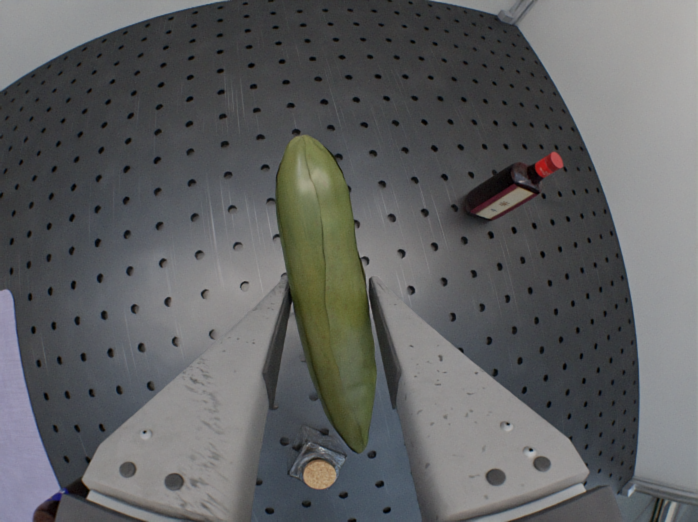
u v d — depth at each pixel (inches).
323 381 5.86
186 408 2.80
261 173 16.37
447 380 3.41
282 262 15.77
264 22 18.43
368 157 17.74
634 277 20.33
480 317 17.35
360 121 18.12
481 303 17.53
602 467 17.56
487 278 17.88
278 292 5.63
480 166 19.29
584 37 17.91
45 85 14.15
